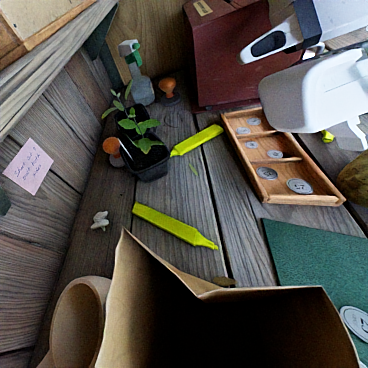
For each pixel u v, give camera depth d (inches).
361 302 6.06
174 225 10.28
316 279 6.81
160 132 16.66
